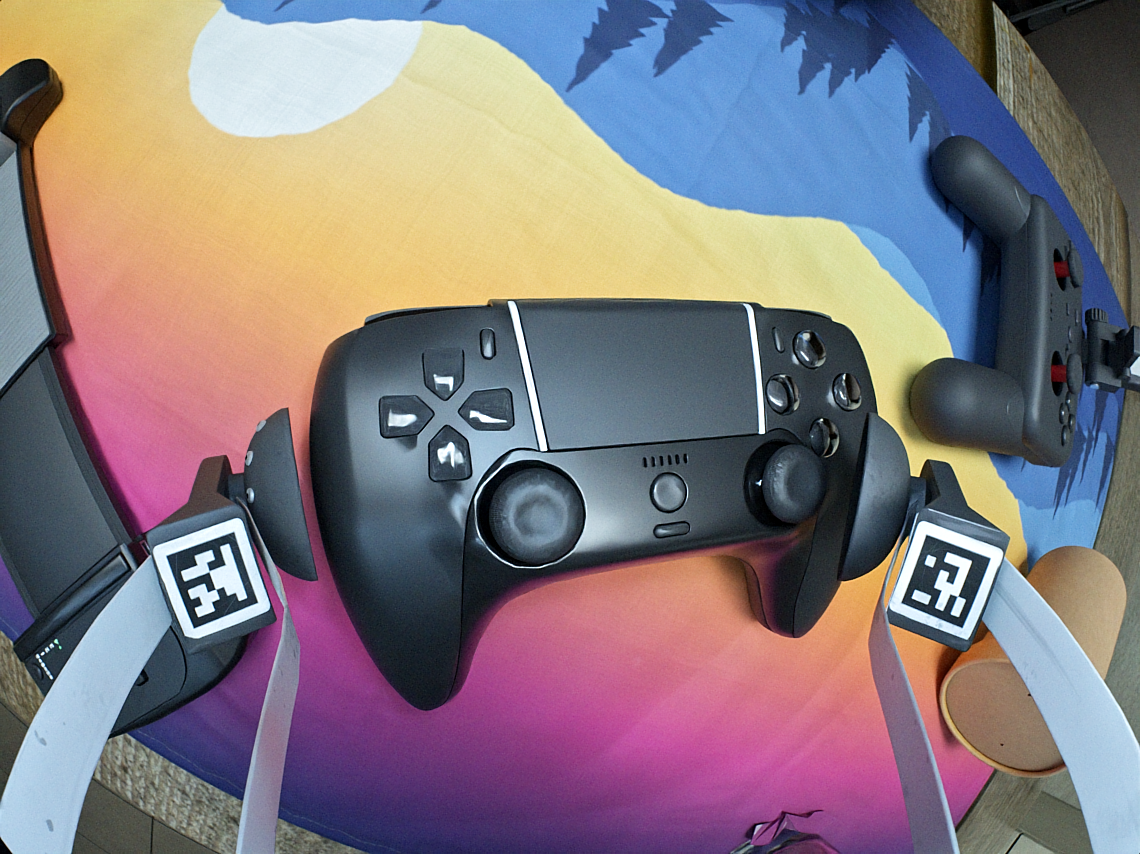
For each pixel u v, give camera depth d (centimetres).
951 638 7.7
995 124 23.3
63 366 12.1
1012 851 35.6
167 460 13.4
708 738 18.5
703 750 18.5
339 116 14.4
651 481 12.1
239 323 14.0
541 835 16.9
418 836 15.7
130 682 5.5
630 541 11.8
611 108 16.7
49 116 10.8
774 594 15.4
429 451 11.9
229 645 12.0
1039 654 5.6
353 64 14.4
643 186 17.1
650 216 17.2
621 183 16.9
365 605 11.2
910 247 20.5
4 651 10.8
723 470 12.5
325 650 14.9
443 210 15.5
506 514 10.3
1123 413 29.8
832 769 20.6
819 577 14.7
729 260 18.0
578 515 10.7
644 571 17.5
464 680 13.4
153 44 12.0
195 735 13.5
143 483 13.2
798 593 15.0
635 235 17.1
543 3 15.9
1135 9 61.1
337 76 14.3
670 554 12.2
